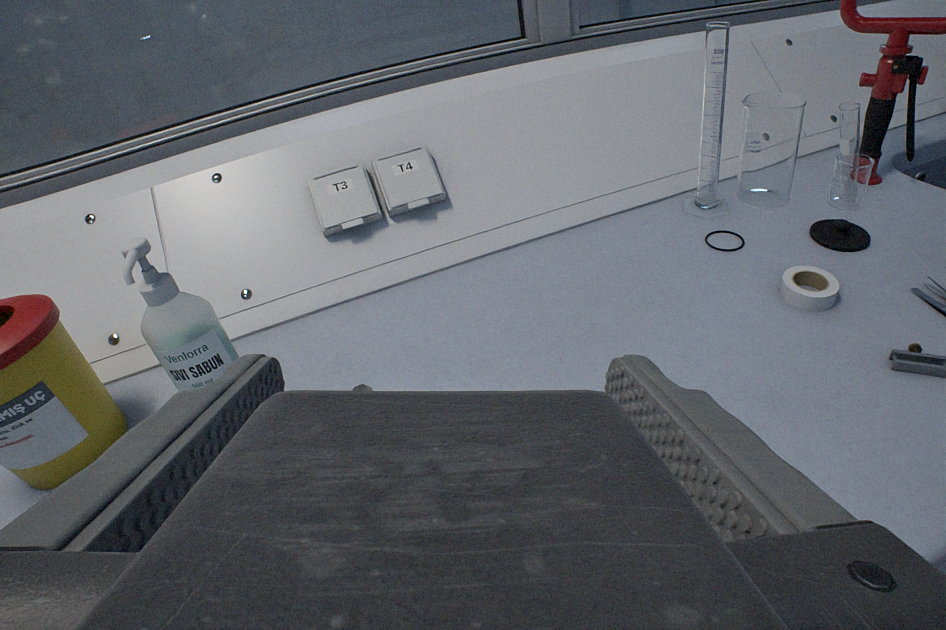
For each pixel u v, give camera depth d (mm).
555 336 557
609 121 789
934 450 374
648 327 548
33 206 629
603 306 587
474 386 513
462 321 600
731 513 88
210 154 680
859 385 439
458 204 715
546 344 549
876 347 473
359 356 573
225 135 762
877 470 370
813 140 856
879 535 56
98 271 616
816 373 460
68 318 597
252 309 639
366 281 671
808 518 76
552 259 680
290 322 645
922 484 354
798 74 889
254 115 764
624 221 736
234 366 138
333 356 579
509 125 759
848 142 634
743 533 84
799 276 560
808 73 894
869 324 500
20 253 605
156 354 475
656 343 526
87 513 71
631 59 831
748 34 895
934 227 624
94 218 630
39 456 436
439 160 727
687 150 800
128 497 77
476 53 858
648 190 771
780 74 880
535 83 785
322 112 755
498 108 763
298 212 678
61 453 447
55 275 606
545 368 520
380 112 734
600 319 569
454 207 713
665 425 119
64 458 451
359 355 575
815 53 912
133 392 572
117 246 628
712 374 480
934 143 842
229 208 664
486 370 529
